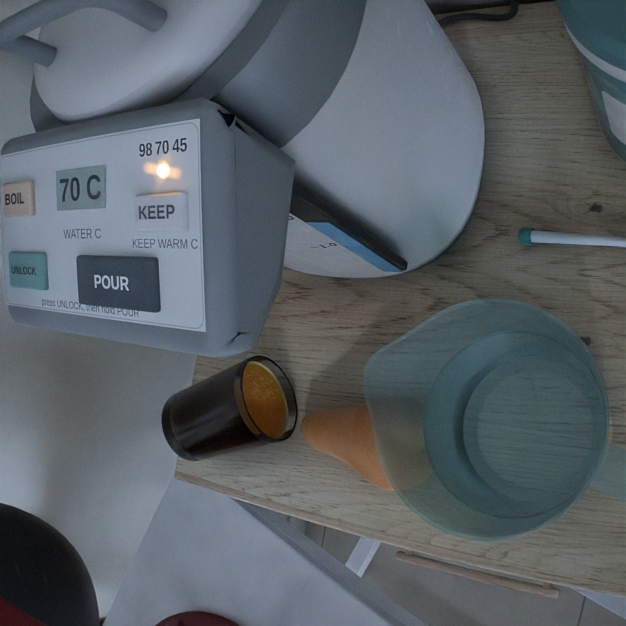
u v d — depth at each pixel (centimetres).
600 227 42.2
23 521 29.5
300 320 54.0
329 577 52.8
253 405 48.9
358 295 51.5
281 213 27.6
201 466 56.1
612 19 28.2
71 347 87.1
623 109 33.9
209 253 24.9
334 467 49.1
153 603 62.3
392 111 33.1
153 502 102.6
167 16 25.9
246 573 57.2
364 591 53.4
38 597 26.2
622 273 40.7
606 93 34.1
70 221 29.4
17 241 32.4
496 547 41.0
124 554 97.3
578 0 29.4
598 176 43.0
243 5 25.6
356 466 42.2
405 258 44.6
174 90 27.1
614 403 39.2
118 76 27.1
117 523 95.9
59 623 26.7
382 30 30.8
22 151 31.2
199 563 60.3
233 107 26.2
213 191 24.5
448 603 121.4
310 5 25.4
